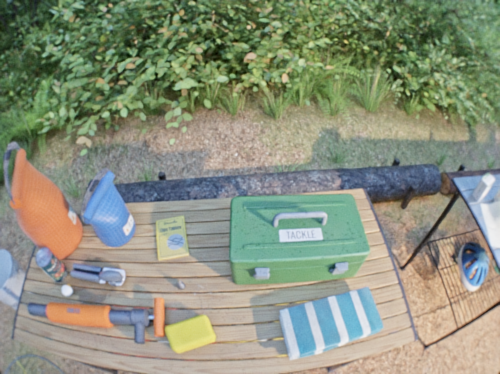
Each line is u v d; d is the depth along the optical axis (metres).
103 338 0.566
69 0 1.836
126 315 0.577
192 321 0.582
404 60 2.264
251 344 0.583
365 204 0.880
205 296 0.672
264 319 0.629
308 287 0.687
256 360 0.553
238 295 0.676
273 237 0.648
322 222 0.663
